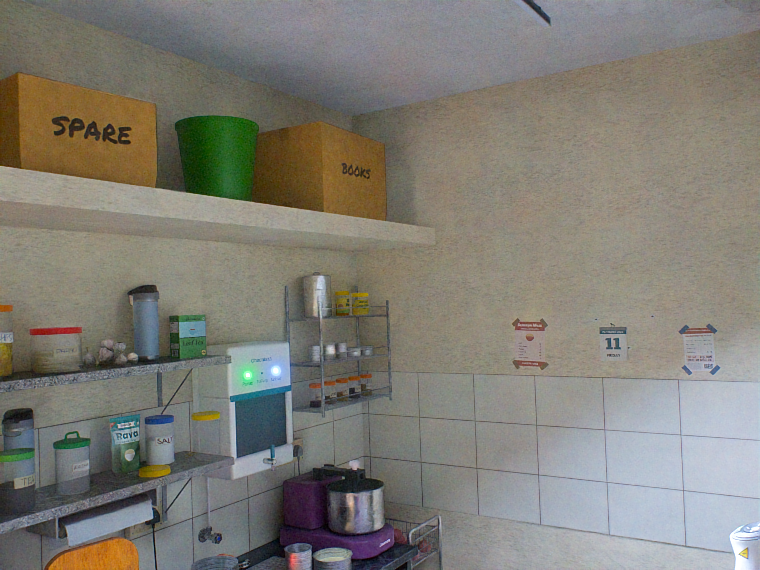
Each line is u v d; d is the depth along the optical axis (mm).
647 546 2881
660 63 2854
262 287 3056
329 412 3402
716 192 2742
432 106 3423
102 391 2372
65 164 1848
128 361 2257
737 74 2702
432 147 3423
